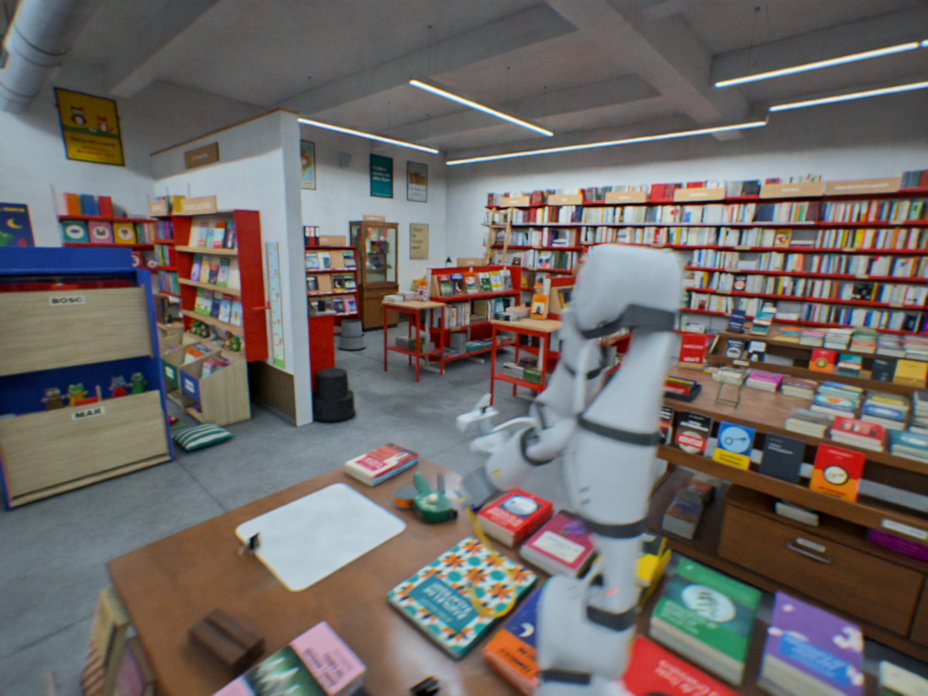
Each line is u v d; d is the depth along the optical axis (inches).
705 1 115.15
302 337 152.70
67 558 90.60
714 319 255.60
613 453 19.59
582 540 44.10
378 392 194.57
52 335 109.25
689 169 252.97
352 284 306.49
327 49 176.03
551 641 20.75
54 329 109.33
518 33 144.73
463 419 34.51
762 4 136.95
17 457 105.82
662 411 89.69
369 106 250.11
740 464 79.97
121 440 120.57
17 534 97.53
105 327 116.65
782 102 169.14
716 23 148.41
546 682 21.31
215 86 223.40
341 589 39.06
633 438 19.46
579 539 44.24
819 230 218.90
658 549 40.66
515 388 193.45
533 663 31.38
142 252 224.85
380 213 330.66
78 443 113.79
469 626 34.78
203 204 162.02
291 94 232.40
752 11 140.90
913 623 71.16
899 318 199.27
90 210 200.69
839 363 142.83
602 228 283.12
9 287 108.40
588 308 20.33
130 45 174.52
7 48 127.16
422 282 221.03
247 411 160.91
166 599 37.50
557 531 45.42
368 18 150.58
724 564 88.51
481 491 32.92
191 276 195.56
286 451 138.25
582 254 294.52
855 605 75.61
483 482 33.20
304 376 155.73
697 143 248.46
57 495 111.97
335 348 270.12
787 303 231.82
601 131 282.92
